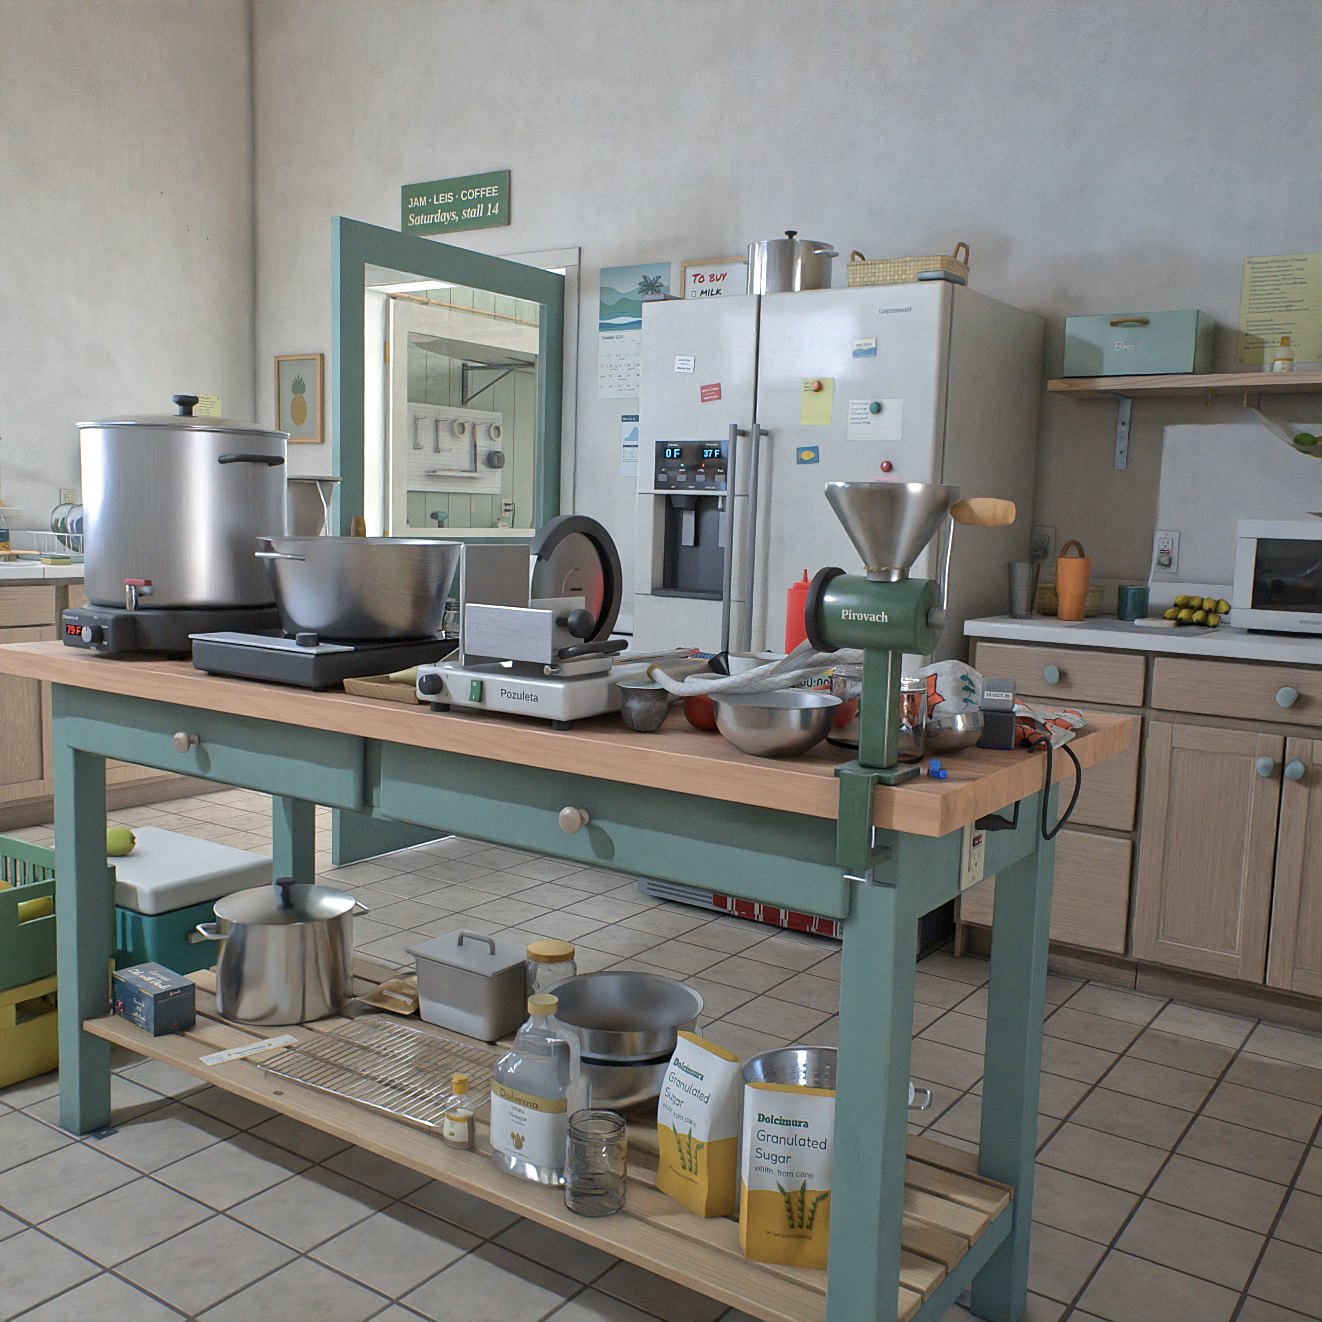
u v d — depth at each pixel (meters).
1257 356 3.555
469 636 1.694
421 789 1.842
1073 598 3.490
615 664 1.741
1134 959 3.273
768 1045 2.932
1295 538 3.166
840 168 4.199
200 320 5.621
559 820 1.661
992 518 1.307
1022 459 3.801
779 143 4.314
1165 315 3.453
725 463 3.625
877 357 3.346
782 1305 1.614
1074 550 3.874
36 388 5.062
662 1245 1.735
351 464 4.098
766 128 4.337
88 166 5.154
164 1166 2.337
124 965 2.857
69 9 5.041
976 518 1.316
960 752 1.575
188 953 2.879
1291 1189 2.384
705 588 3.821
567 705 1.618
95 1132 2.444
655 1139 2.022
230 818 4.838
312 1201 2.231
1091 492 3.833
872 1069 1.486
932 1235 1.780
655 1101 2.066
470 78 5.034
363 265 4.065
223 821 4.791
